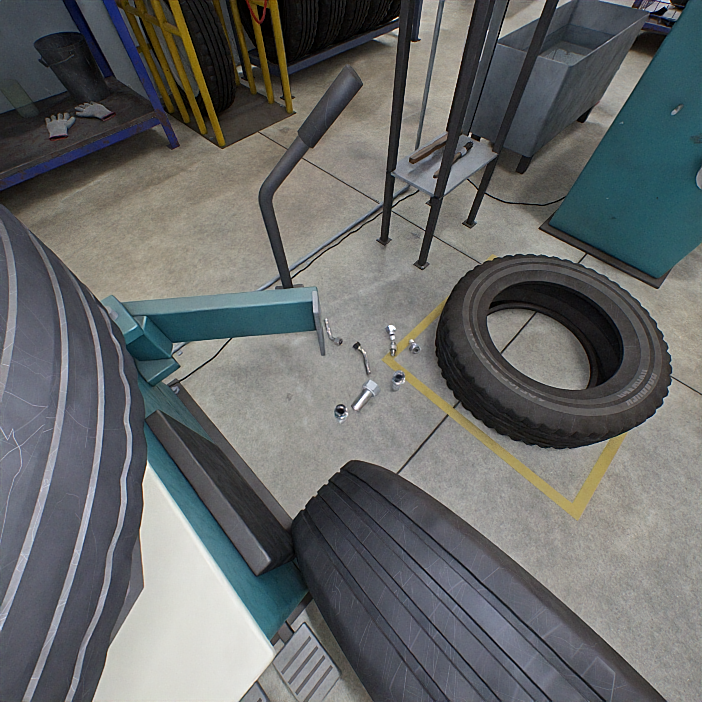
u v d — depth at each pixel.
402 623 0.292
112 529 0.187
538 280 1.032
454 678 0.260
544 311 1.136
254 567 0.413
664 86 0.920
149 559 0.298
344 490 0.452
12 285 0.166
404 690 0.263
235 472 0.679
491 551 0.323
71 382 0.175
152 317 0.716
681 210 1.060
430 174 1.090
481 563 0.309
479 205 1.340
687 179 1.005
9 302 0.159
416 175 1.088
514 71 1.330
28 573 0.133
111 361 0.225
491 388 0.838
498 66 1.358
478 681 0.258
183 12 1.426
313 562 0.381
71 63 1.507
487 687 0.255
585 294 1.001
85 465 0.169
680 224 1.084
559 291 1.165
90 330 0.221
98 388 0.201
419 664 0.273
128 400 0.230
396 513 0.375
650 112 0.971
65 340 0.185
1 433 0.131
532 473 0.906
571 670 0.258
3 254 0.174
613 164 1.109
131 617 0.278
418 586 0.307
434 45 1.101
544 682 0.251
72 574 0.154
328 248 1.352
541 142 1.481
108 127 1.532
